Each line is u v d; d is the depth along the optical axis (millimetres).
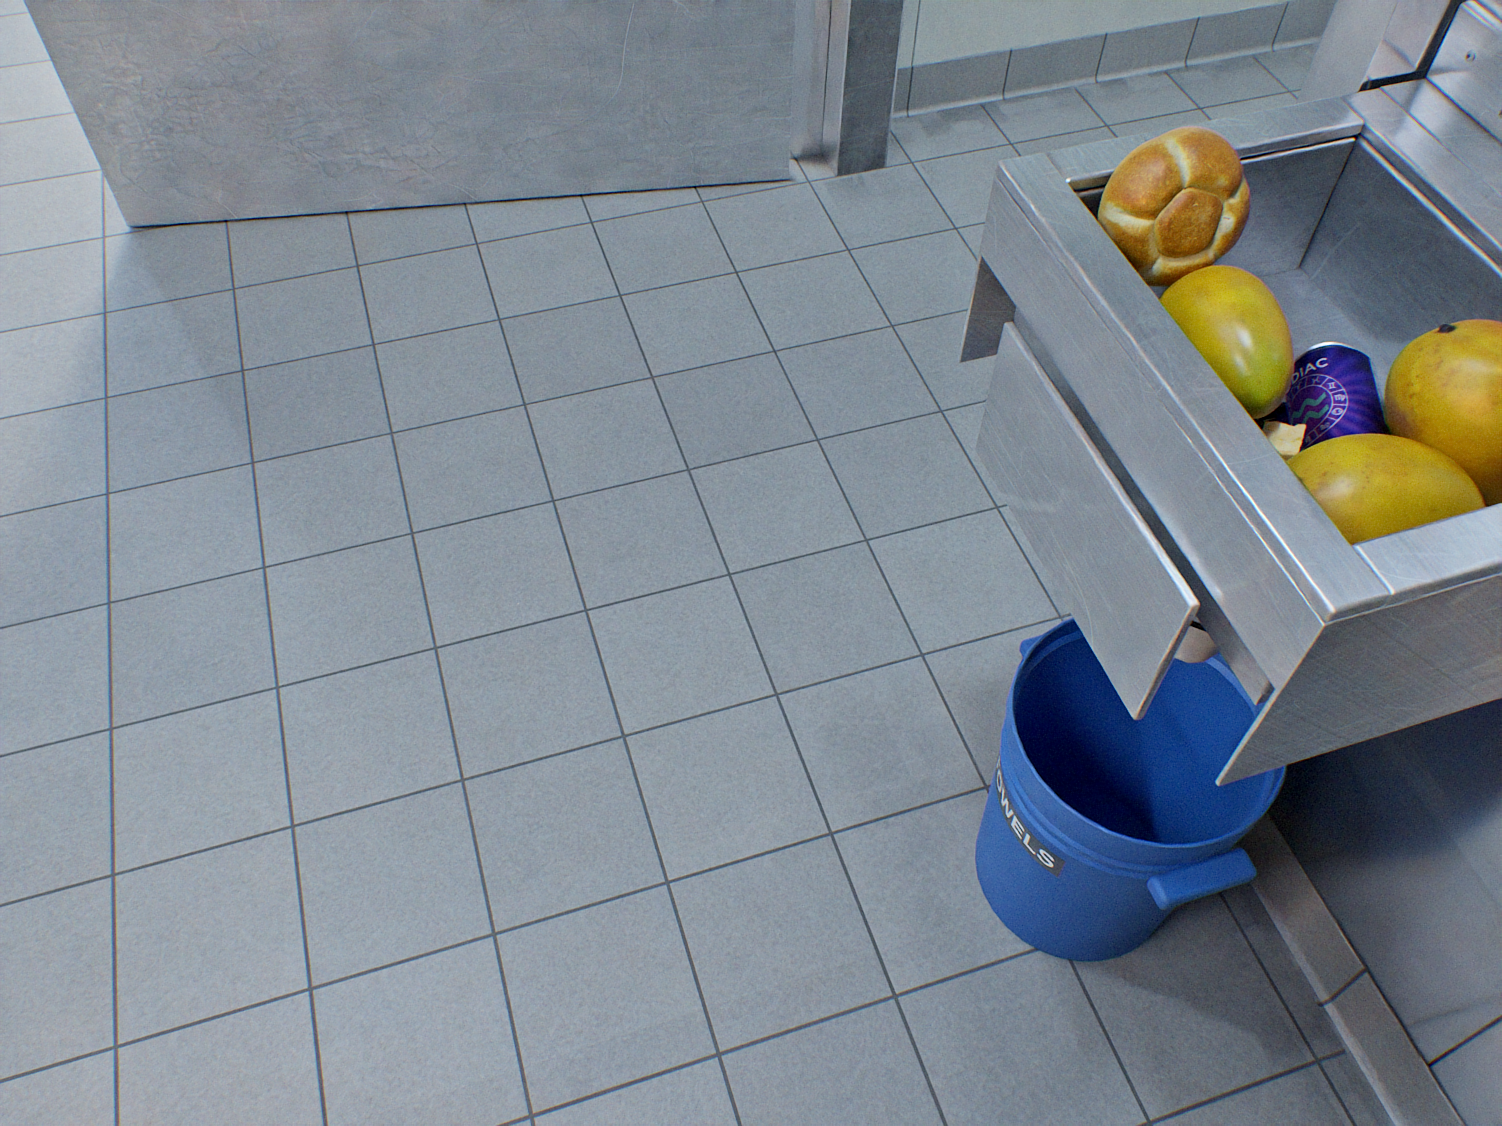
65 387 1914
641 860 1455
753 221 2191
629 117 2111
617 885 1436
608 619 1665
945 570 1724
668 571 1716
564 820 1485
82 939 1387
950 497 1806
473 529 1756
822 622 1667
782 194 2239
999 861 1341
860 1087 1304
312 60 1955
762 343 1999
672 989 1364
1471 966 1136
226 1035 1326
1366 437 756
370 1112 1281
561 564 1720
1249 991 1372
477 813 1489
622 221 2185
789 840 1474
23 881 1427
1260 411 798
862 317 2041
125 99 1962
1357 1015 1319
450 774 1520
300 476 1811
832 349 1993
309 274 2085
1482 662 761
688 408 1908
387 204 2177
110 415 1879
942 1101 1297
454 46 1970
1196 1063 1324
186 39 1901
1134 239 846
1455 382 749
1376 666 710
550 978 1369
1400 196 887
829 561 1731
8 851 1449
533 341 1994
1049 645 1273
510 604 1677
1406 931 1214
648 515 1776
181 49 1912
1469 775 1081
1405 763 1157
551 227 2171
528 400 1913
